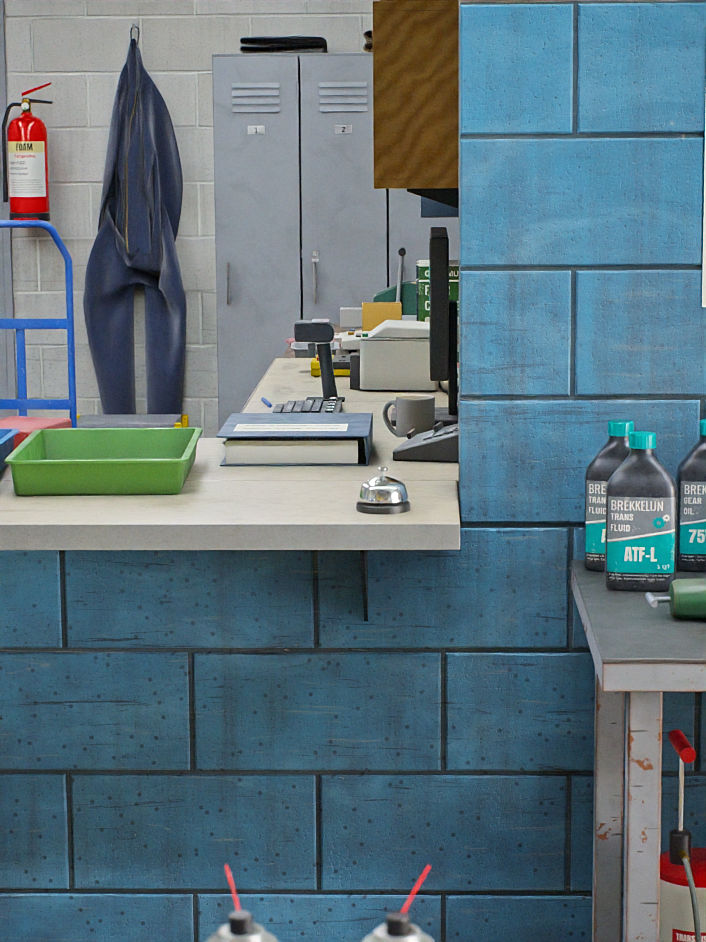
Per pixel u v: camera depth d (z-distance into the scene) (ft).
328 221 25.350
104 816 11.704
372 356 17.306
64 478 11.551
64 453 12.688
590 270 11.166
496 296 11.189
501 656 11.489
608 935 11.486
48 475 11.547
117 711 11.607
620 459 10.980
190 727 11.623
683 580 9.989
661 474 10.519
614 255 11.135
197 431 12.555
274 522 10.788
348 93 25.099
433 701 11.539
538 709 11.528
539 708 11.527
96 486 11.563
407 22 13.362
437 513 11.000
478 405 11.281
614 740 11.316
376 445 13.300
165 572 11.478
